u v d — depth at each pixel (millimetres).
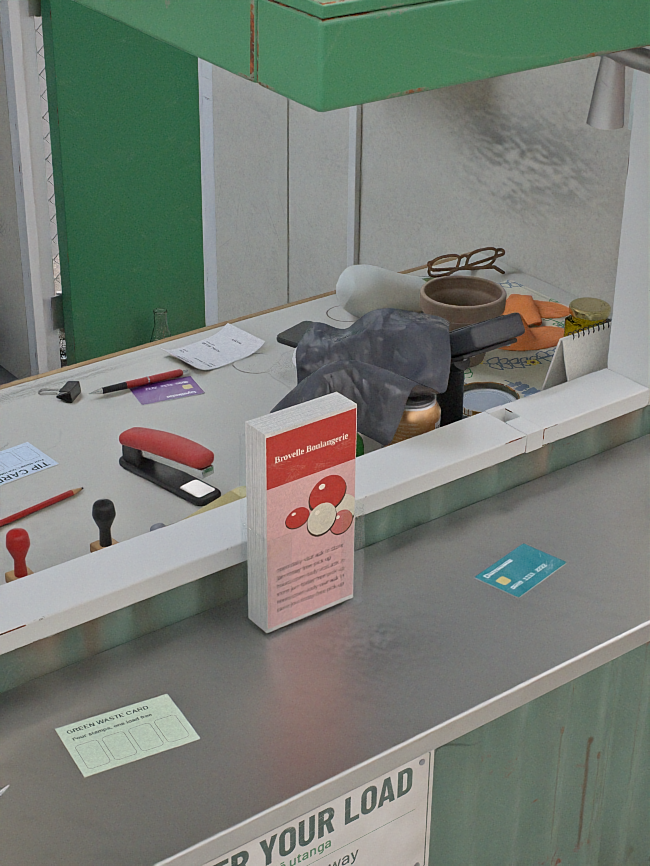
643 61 539
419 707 1373
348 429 1424
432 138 2479
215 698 1381
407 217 2587
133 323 4117
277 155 2846
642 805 2200
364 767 1308
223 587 1531
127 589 1434
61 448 1877
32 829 1231
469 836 1941
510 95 2307
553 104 2240
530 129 2293
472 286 2108
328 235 2786
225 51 434
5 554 1668
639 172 1724
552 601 1521
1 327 4116
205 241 3139
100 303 4007
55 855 1206
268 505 1399
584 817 2095
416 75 421
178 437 1783
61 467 1836
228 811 1253
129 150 3907
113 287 4022
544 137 2274
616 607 1513
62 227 3849
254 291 3041
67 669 1416
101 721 1350
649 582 1553
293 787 1279
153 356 2107
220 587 1529
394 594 1529
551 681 1428
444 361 1773
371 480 1608
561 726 1969
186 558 1474
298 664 1427
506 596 1528
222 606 1508
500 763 1932
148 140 3942
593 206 2233
